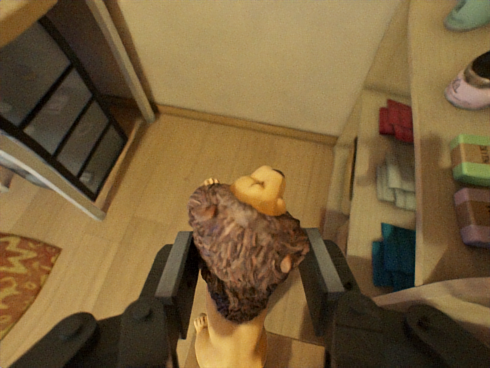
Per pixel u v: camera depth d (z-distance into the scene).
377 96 0.959
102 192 1.315
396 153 0.847
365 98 0.955
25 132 0.850
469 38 0.542
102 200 1.295
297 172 1.331
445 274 0.338
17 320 1.058
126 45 1.157
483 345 0.065
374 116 0.917
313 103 1.191
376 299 0.462
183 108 1.450
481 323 0.343
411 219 0.747
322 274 0.087
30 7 0.726
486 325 0.343
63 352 0.064
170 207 1.267
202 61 1.143
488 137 0.403
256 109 1.318
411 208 0.746
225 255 0.078
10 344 1.033
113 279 1.125
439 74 0.505
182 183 1.323
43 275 1.129
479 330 0.386
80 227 1.235
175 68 1.217
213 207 0.079
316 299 0.089
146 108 1.399
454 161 0.404
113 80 1.393
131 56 1.211
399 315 0.076
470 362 0.061
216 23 0.966
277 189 0.090
